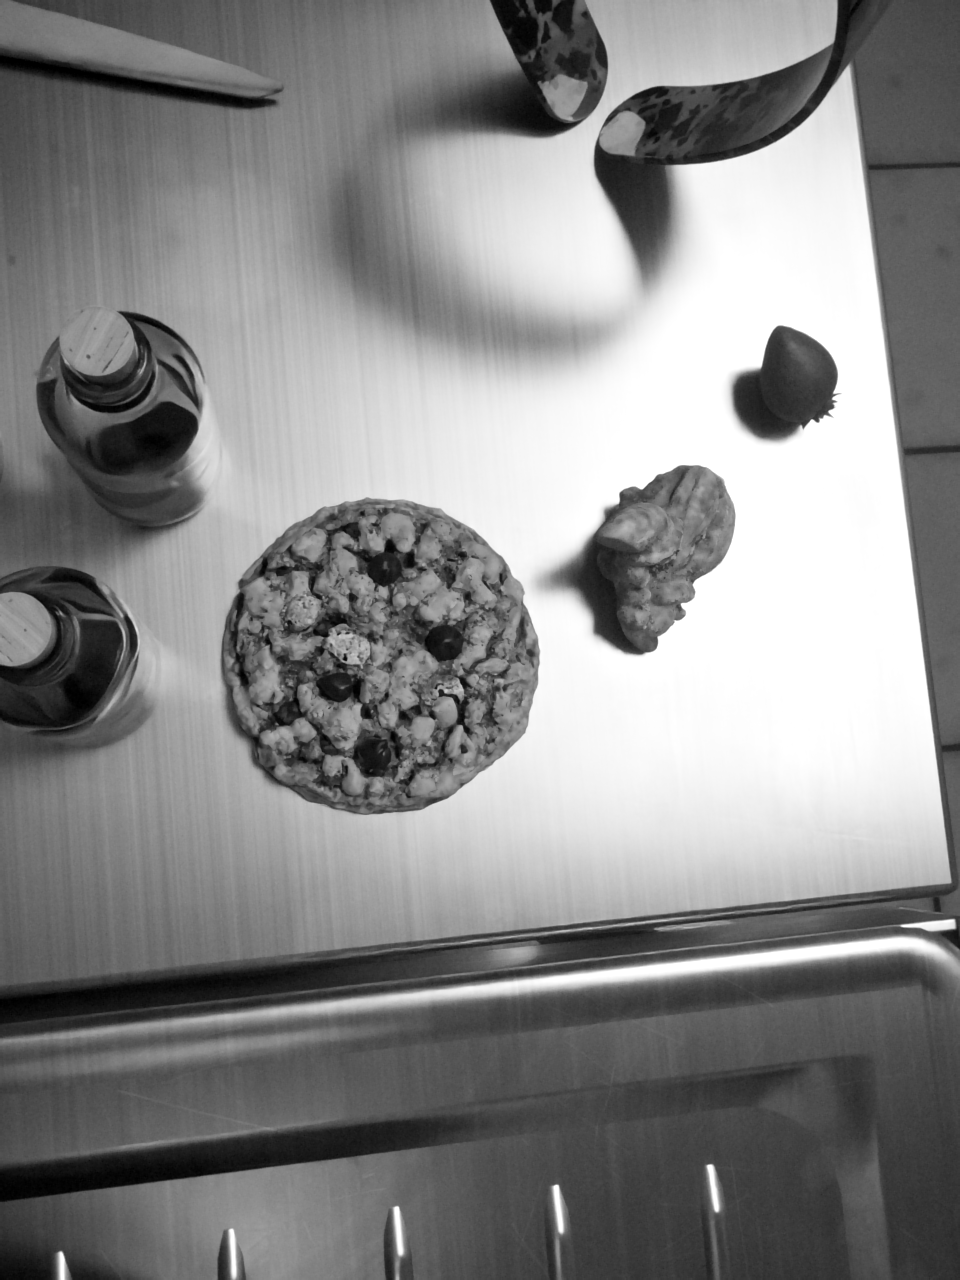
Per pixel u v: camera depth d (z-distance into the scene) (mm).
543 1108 375
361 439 390
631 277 406
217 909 371
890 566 407
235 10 400
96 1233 361
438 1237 373
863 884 395
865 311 415
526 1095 374
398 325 395
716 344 407
